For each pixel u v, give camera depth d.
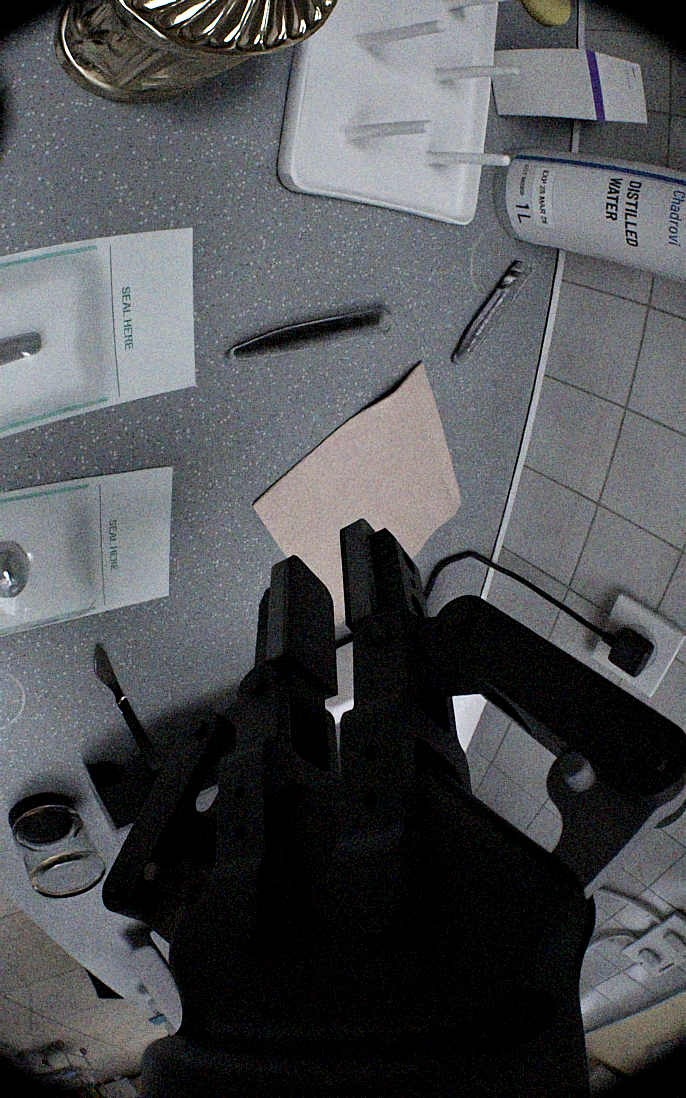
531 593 0.589
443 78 0.258
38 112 0.159
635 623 0.479
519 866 0.067
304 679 0.133
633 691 0.503
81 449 0.268
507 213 0.357
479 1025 0.051
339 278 0.316
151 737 0.403
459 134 0.301
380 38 0.206
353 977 0.067
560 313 0.465
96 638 0.329
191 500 0.330
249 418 0.328
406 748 0.089
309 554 0.411
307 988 0.068
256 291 0.287
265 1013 0.067
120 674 0.355
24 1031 2.231
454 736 0.112
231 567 0.377
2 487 0.246
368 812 0.082
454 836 0.076
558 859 0.069
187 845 0.114
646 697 0.491
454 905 0.068
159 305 0.255
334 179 0.272
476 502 0.540
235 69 0.201
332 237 0.297
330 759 0.125
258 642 0.145
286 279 0.295
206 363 0.292
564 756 0.074
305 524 0.395
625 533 0.477
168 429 0.297
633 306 0.403
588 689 0.079
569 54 0.226
